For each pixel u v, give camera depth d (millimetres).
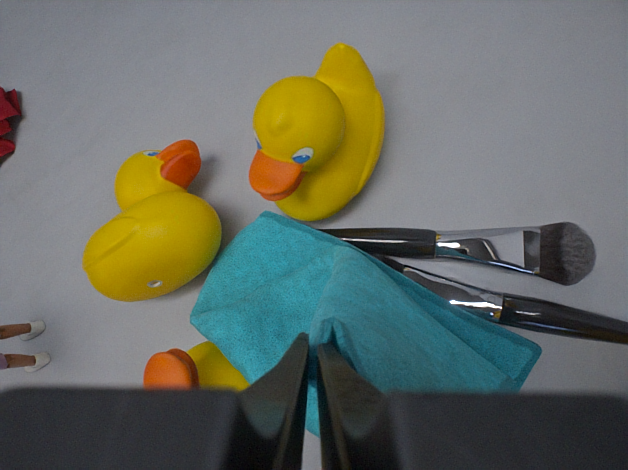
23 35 360
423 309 211
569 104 245
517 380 229
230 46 308
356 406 81
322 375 104
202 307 250
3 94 340
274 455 62
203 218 240
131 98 323
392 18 280
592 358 224
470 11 268
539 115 248
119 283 244
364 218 265
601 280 228
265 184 202
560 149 243
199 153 278
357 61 228
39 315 314
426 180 259
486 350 231
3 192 340
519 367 229
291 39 296
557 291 233
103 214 313
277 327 242
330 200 237
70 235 318
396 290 200
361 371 120
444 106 263
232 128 297
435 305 231
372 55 280
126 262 234
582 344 226
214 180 295
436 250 236
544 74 251
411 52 273
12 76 356
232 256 262
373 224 263
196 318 240
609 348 223
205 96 307
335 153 230
